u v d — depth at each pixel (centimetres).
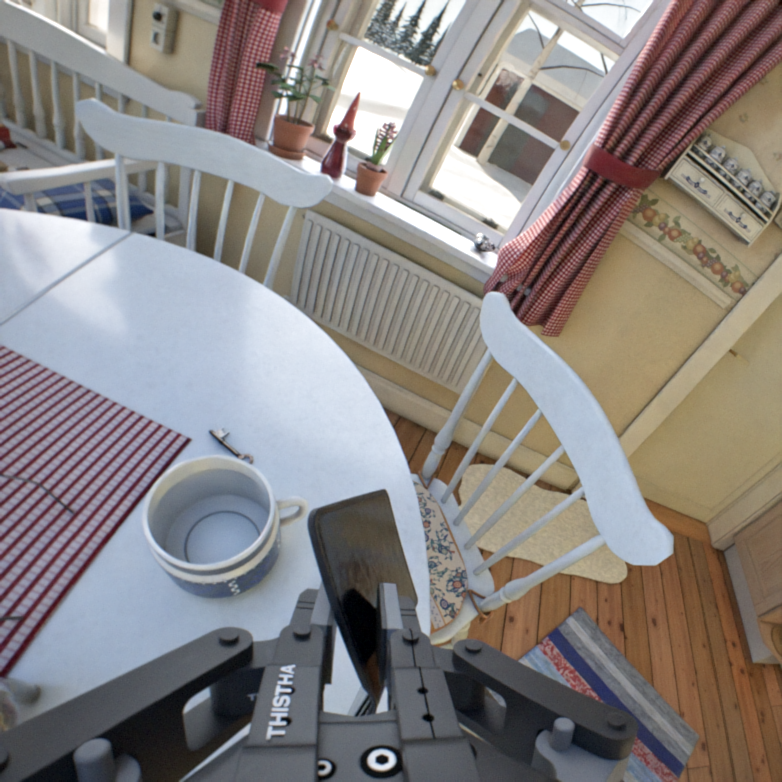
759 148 93.4
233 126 61.9
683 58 70.5
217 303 43.7
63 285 24.6
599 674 116.6
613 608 143.4
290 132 72.2
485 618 72.8
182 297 39.2
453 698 8.6
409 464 133.9
